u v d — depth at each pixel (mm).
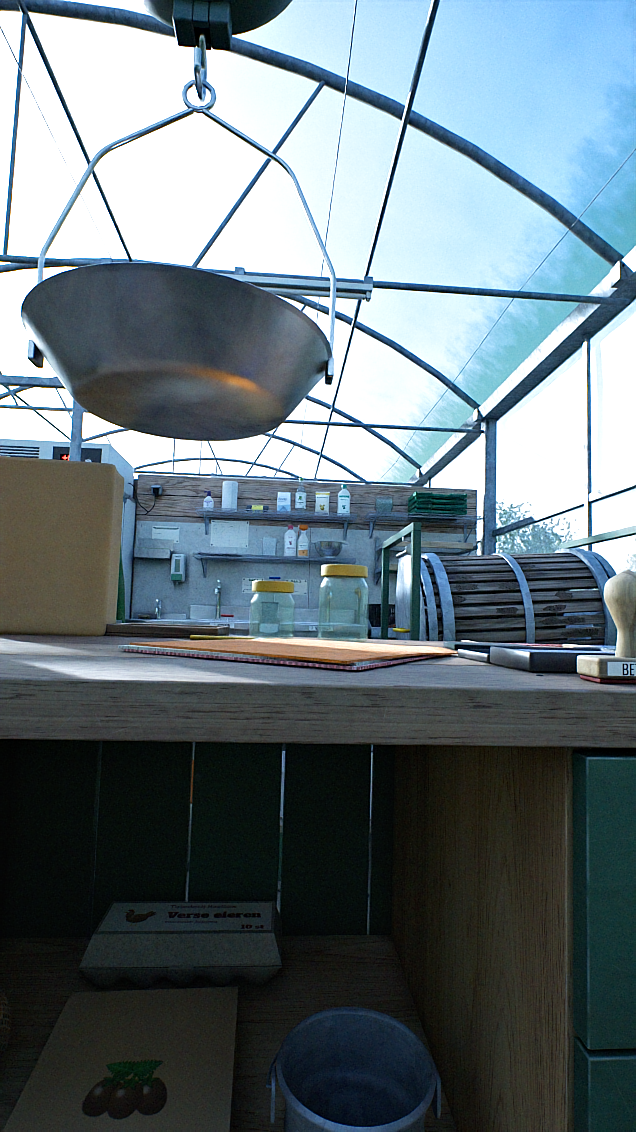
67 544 770
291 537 4347
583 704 339
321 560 4237
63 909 824
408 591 2245
